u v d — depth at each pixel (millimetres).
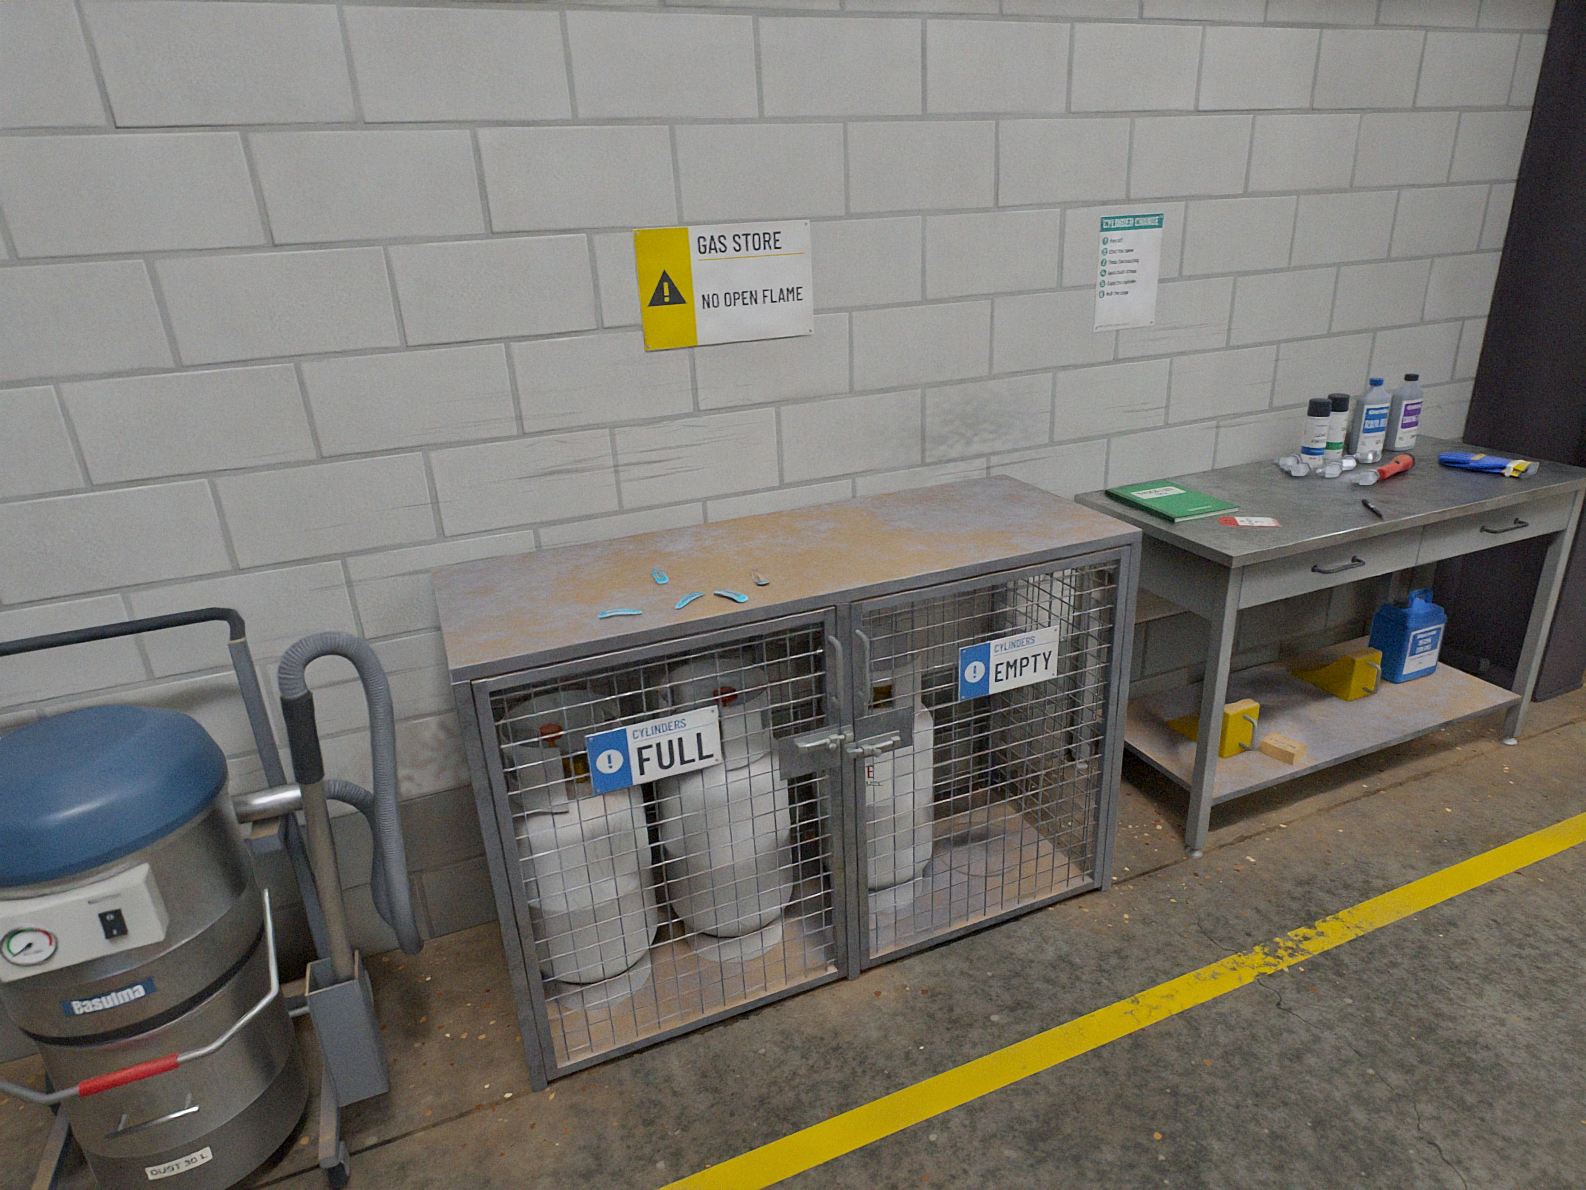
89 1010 1586
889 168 2305
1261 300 2879
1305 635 3462
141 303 1828
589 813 2071
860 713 2060
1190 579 2486
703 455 2359
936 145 2332
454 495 2162
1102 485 2875
